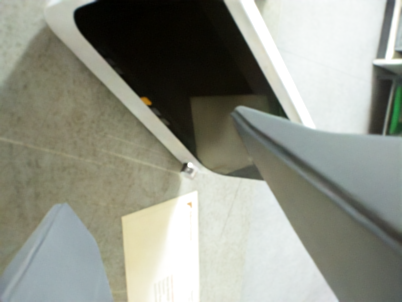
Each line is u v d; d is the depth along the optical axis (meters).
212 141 0.335
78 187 0.344
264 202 1.977
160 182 0.414
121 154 0.370
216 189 0.484
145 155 0.392
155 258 0.427
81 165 0.342
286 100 0.245
